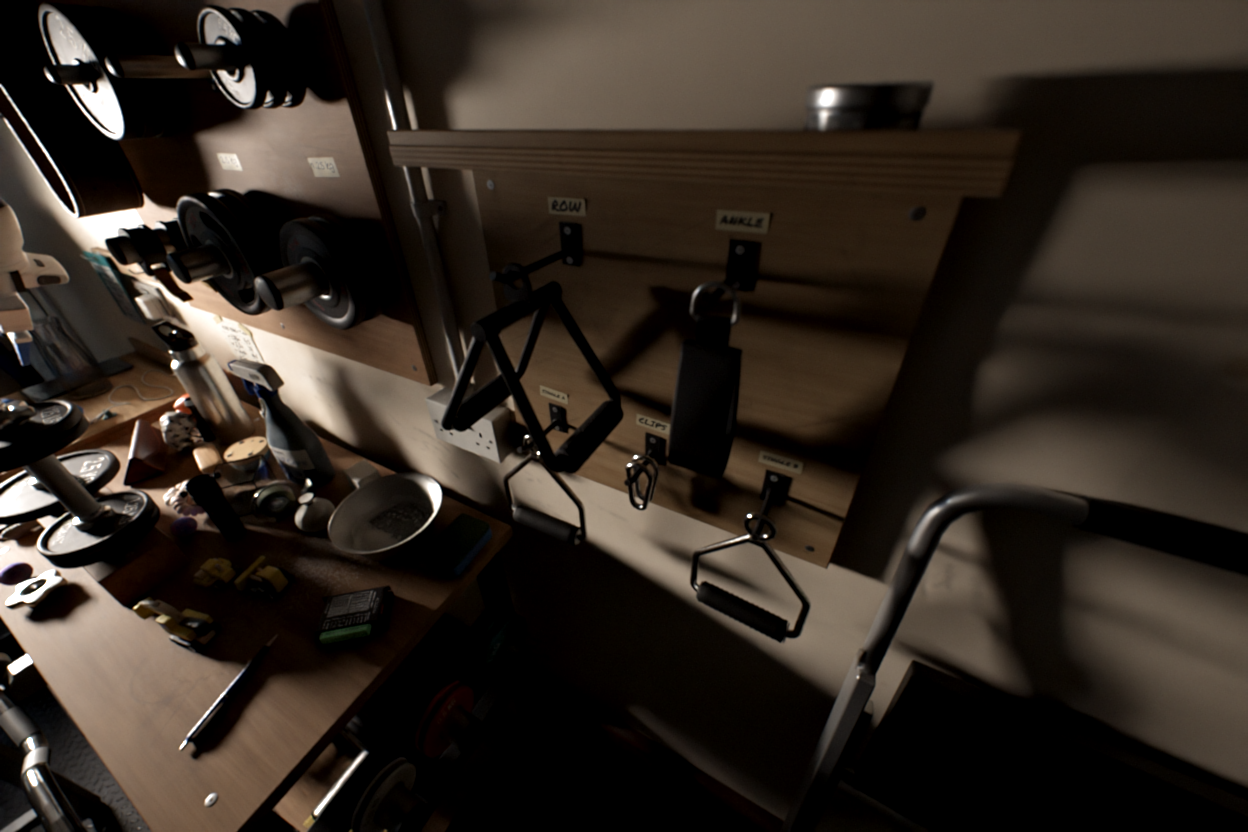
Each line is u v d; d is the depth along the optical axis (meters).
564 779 1.197
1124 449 0.361
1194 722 0.442
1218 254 0.287
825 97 0.277
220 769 0.533
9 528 0.824
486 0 0.429
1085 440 0.371
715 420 0.413
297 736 0.559
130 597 0.715
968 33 0.293
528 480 0.803
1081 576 0.425
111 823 1.153
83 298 1.625
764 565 0.622
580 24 0.400
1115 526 0.366
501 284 0.576
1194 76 0.259
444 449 0.894
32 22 0.733
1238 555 0.337
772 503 0.538
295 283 0.609
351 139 0.578
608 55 0.402
